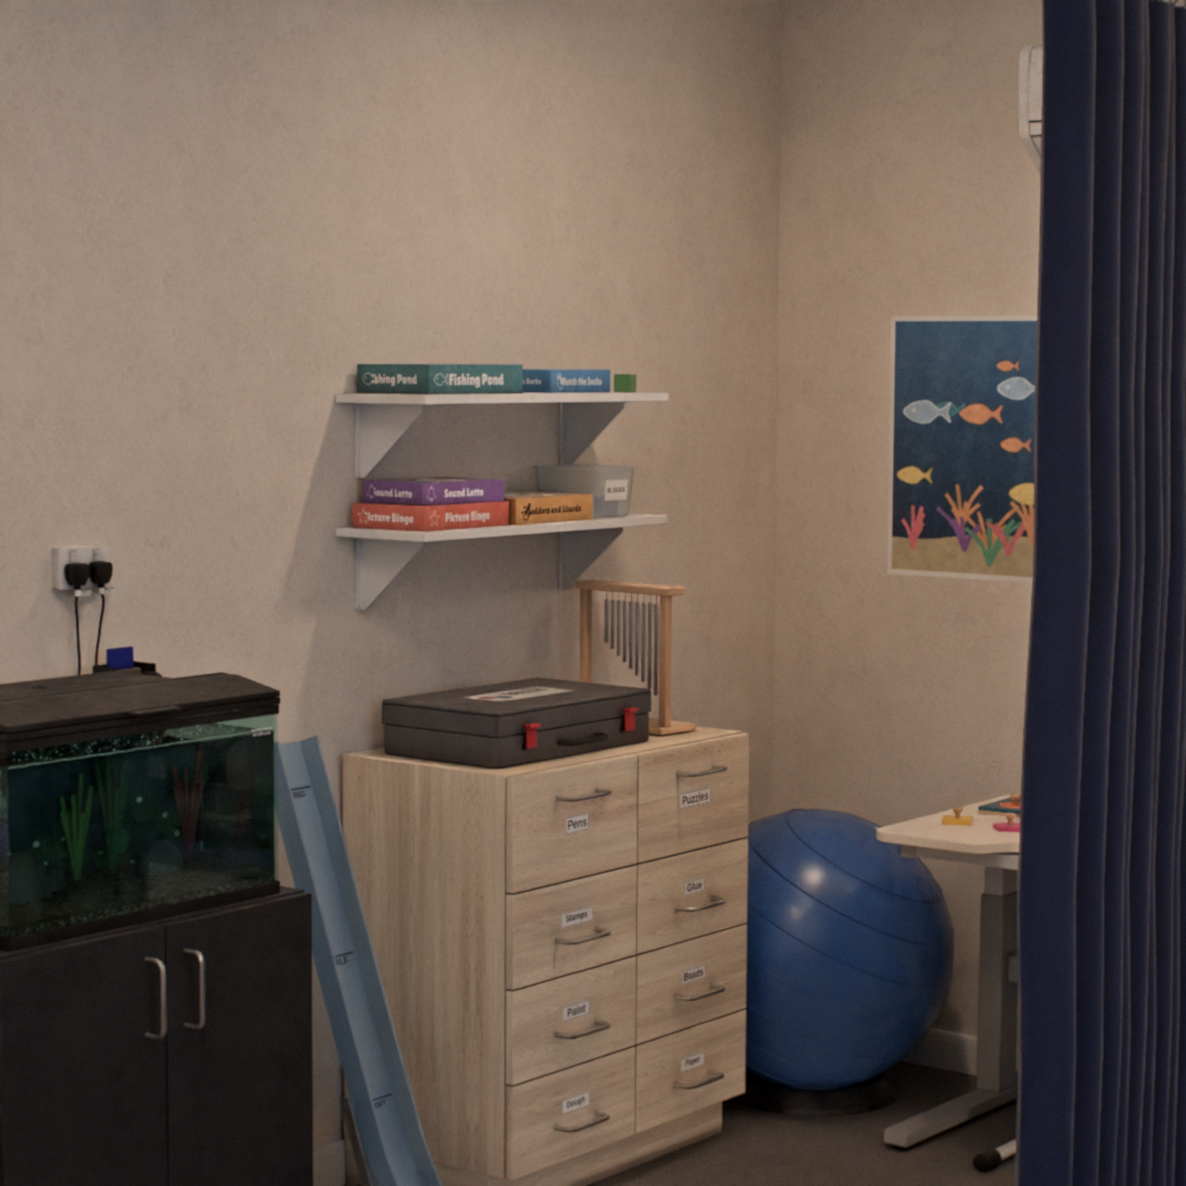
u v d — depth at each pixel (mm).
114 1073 4269
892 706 6337
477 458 5604
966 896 6243
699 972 5551
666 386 6124
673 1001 5483
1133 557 3970
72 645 4743
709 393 6262
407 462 5429
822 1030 5775
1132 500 3962
